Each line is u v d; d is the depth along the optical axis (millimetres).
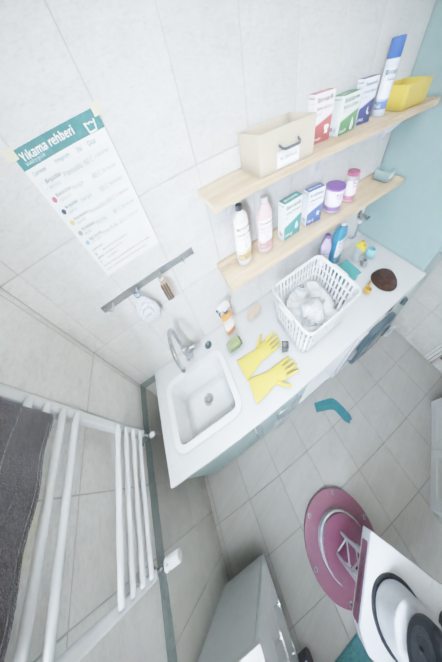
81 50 325
